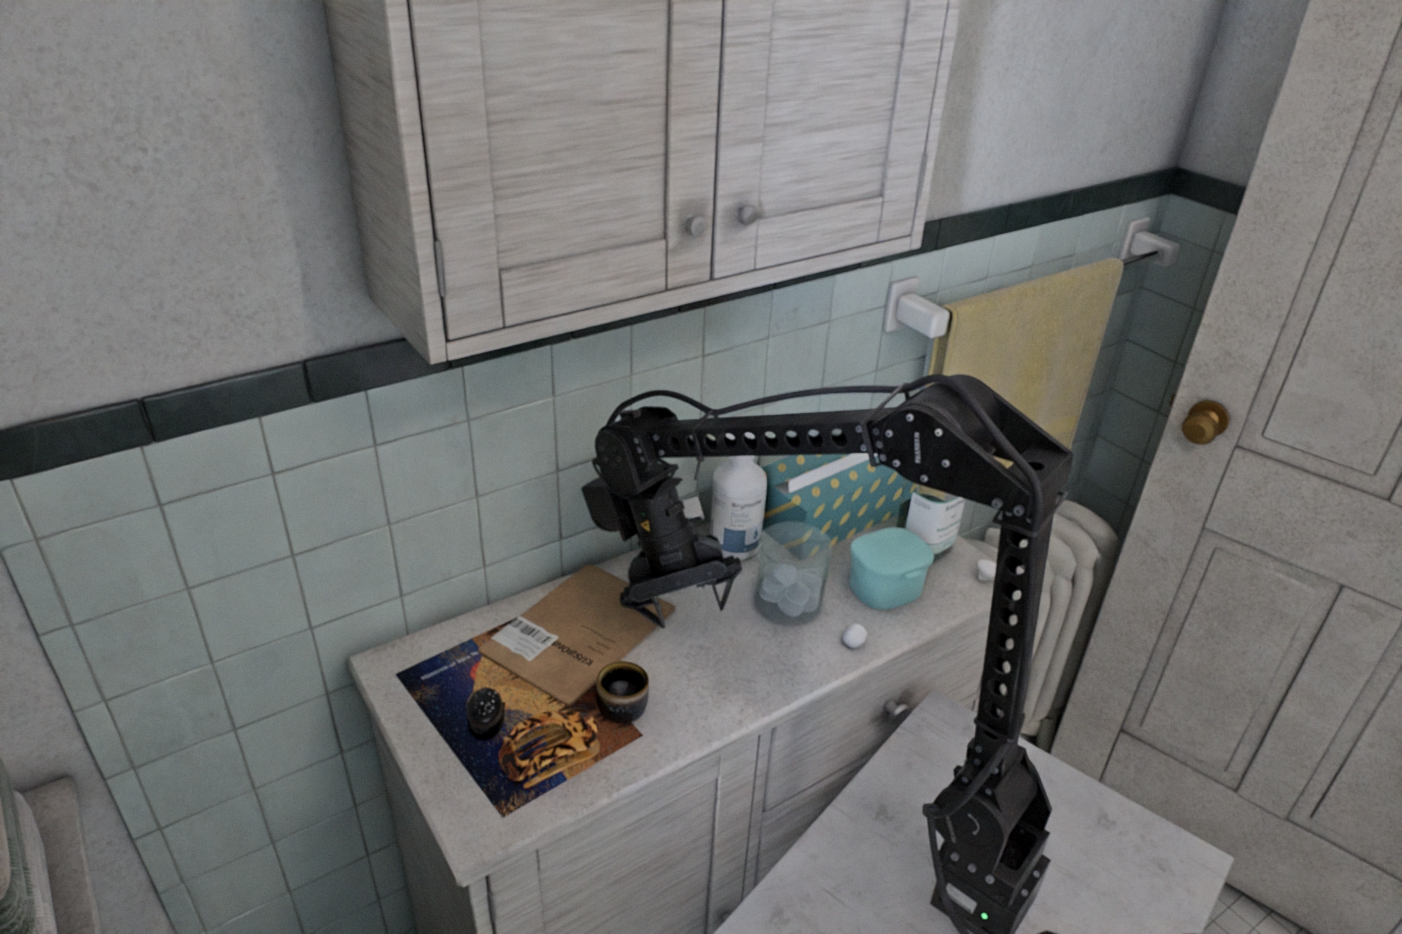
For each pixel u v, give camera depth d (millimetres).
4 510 891
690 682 1153
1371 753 1592
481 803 1000
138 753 1095
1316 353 1412
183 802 1162
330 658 1184
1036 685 1926
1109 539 1832
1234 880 1866
